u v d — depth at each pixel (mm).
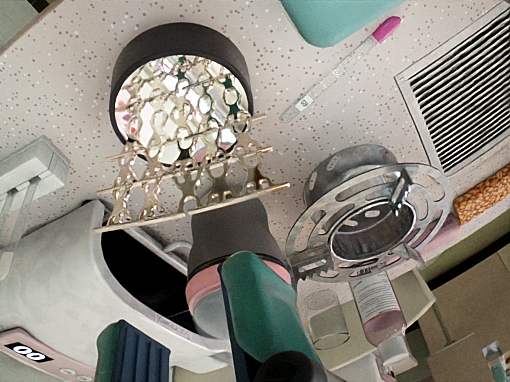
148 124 276
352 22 223
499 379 1207
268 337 84
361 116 324
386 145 341
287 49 293
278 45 291
